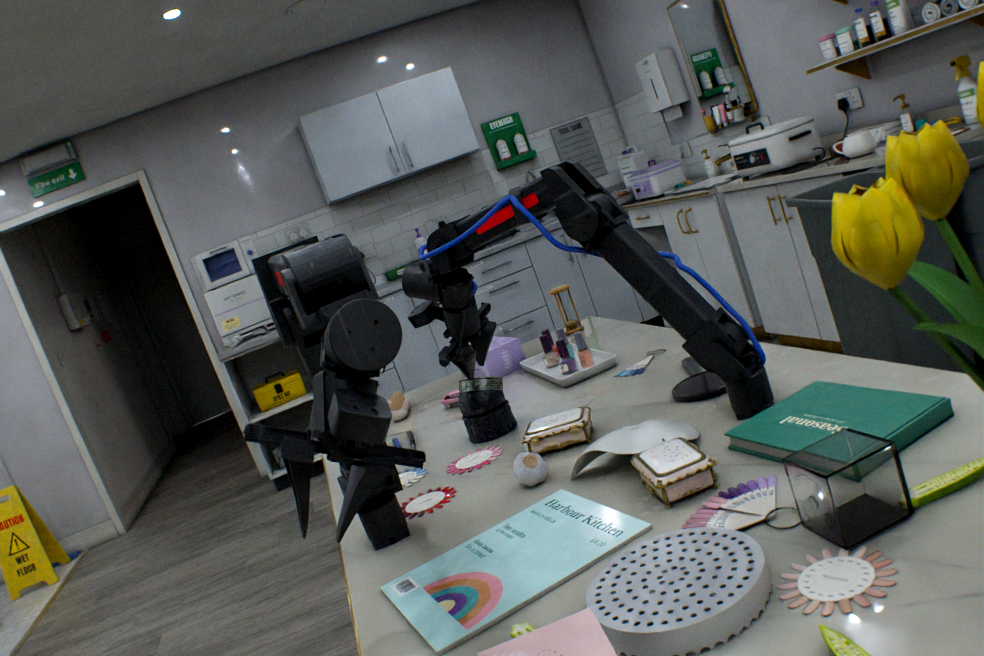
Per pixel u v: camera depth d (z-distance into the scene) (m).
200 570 3.629
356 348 0.643
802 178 3.064
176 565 3.825
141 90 4.261
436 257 1.241
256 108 4.865
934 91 2.853
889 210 0.303
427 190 5.164
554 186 1.090
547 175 1.090
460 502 1.156
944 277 0.394
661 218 4.464
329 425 0.638
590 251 1.109
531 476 1.100
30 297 4.799
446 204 5.202
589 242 1.106
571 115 5.388
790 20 3.454
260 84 4.861
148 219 7.966
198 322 4.849
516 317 5.241
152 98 4.507
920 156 0.343
